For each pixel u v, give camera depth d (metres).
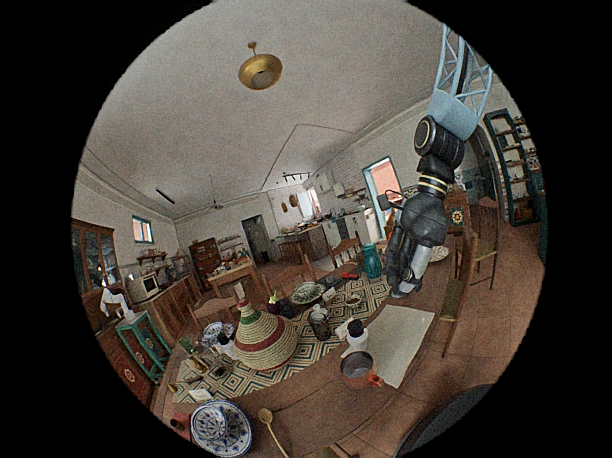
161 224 2.647
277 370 0.312
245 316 0.373
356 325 0.315
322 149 3.676
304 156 3.813
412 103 1.719
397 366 0.204
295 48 0.655
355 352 0.248
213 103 1.022
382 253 1.021
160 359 0.445
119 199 0.760
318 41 0.581
